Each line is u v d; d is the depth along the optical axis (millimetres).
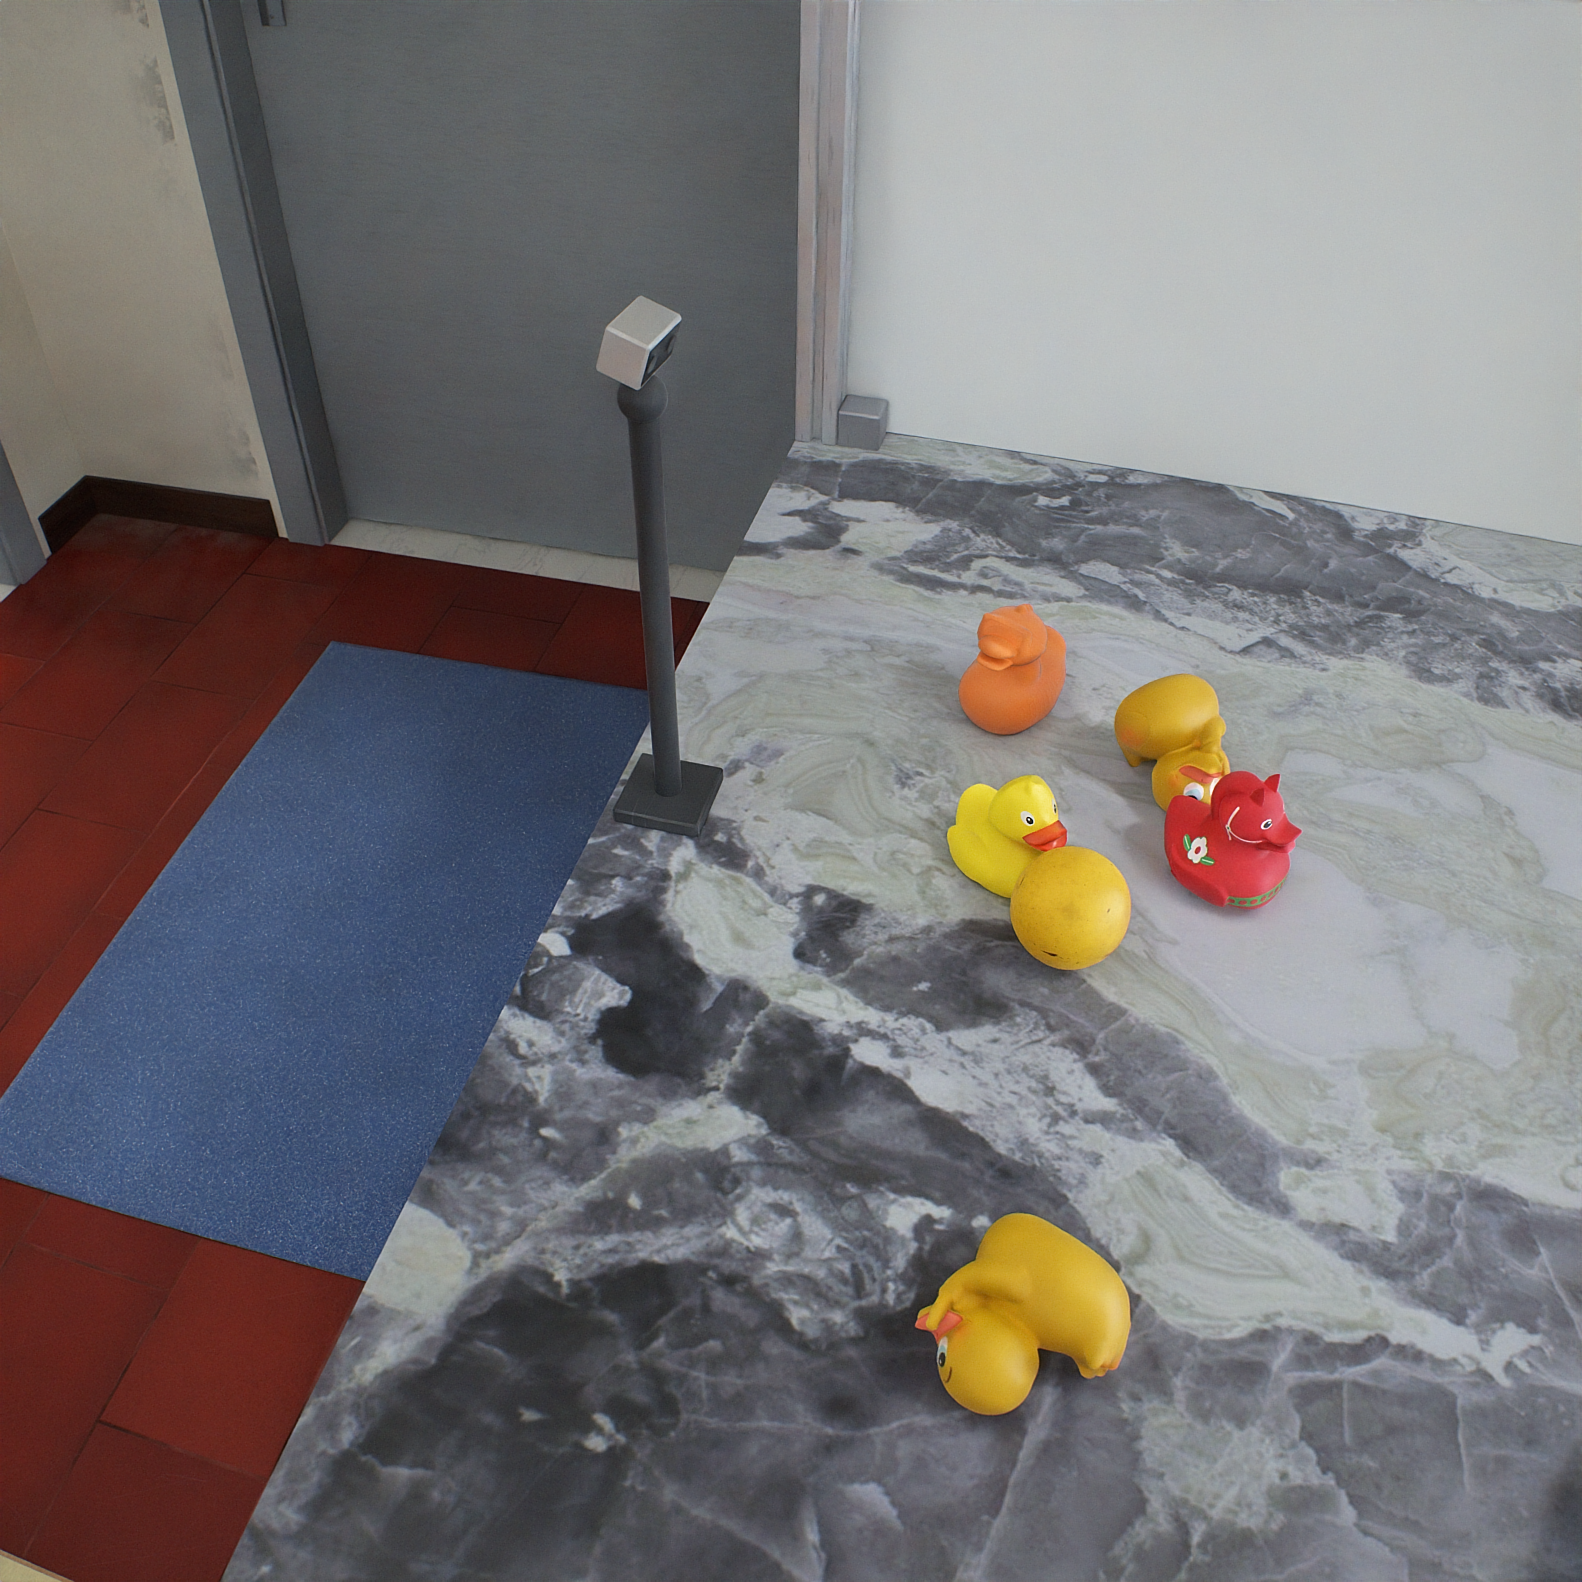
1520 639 1103
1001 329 1220
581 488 2332
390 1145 1572
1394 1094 787
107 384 2324
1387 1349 675
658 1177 746
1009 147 1112
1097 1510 620
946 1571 601
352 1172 1545
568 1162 752
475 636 2257
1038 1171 751
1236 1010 831
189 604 2317
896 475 1263
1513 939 872
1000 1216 731
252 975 1745
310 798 1979
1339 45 993
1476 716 1031
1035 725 1016
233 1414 1342
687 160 1907
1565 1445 636
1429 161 1030
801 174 1132
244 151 1978
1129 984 845
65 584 2360
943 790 966
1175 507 1233
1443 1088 790
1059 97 1075
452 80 1904
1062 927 806
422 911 1828
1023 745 1001
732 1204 735
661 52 1812
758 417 2159
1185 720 915
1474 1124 772
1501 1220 727
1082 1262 643
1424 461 1195
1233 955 862
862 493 1240
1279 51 1008
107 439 2409
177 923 1805
